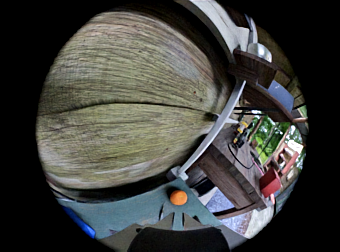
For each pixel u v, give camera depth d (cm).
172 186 27.2
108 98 7.3
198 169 87.5
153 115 14.5
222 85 20.3
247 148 43.9
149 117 14.3
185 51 8.6
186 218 5.4
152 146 19.3
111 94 7.2
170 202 20.8
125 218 9.8
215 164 29.2
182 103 15.2
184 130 23.7
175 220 14.3
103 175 15.4
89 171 10.3
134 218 11.2
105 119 9.3
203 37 7.4
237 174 19.0
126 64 6.2
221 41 5.6
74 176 7.4
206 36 7.4
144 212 14.6
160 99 11.9
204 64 12.0
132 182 27.6
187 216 6.0
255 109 15.4
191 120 23.0
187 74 11.7
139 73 7.8
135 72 7.5
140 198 18.7
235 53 6.8
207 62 12.0
